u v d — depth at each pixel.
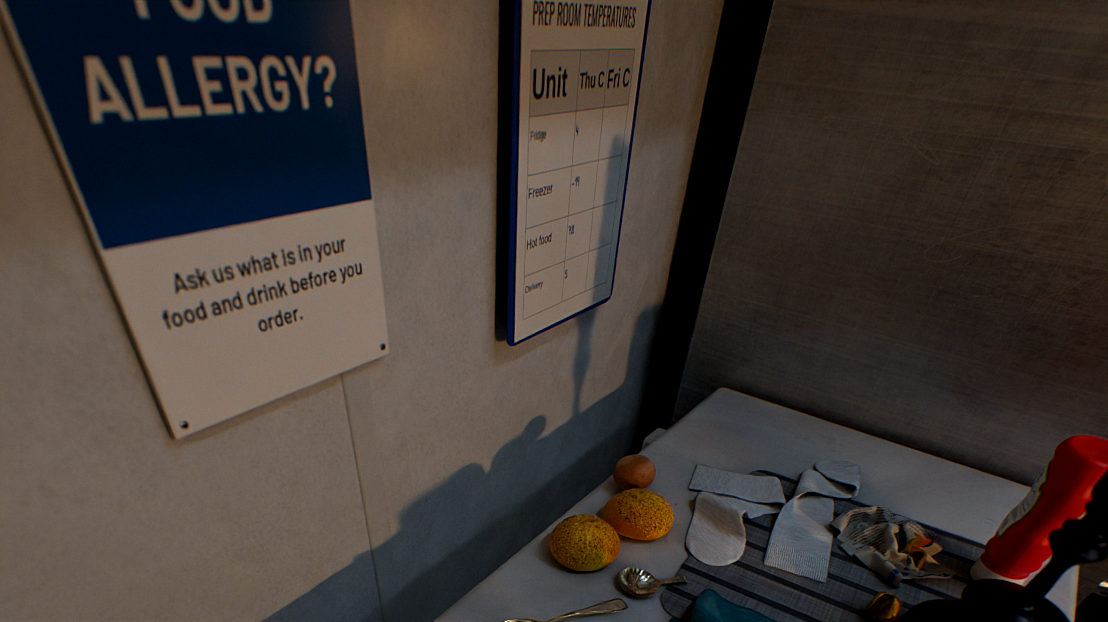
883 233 0.727
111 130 0.316
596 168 0.641
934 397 0.788
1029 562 0.560
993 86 0.610
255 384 0.449
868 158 0.698
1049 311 0.677
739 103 0.877
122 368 0.380
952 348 0.748
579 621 0.552
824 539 0.653
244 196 0.383
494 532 0.870
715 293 0.880
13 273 0.318
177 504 0.453
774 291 0.832
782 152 0.743
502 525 0.880
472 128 0.514
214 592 0.517
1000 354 0.723
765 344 0.878
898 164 0.685
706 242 1.004
